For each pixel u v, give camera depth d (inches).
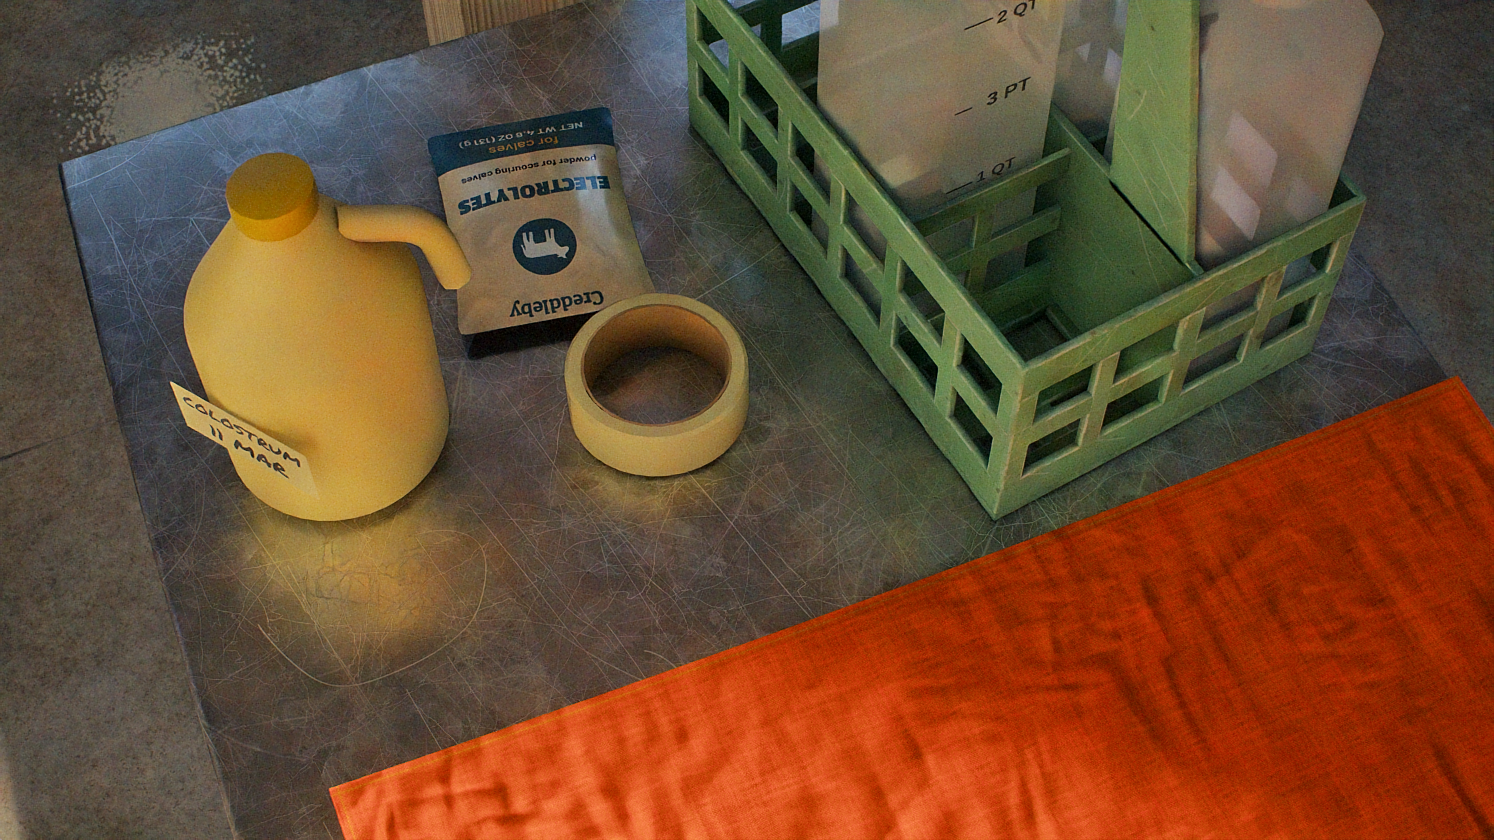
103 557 81.03
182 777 75.41
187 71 96.93
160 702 77.25
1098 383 38.34
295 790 37.28
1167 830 36.72
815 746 37.81
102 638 78.86
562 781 37.40
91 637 78.88
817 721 38.11
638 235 44.95
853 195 39.87
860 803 37.13
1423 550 40.15
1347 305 43.84
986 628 39.23
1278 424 42.00
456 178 45.08
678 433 40.20
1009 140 42.09
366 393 37.41
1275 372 42.78
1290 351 42.37
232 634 39.19
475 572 40.02
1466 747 37.55
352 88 47.63
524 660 38.90
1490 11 99.68
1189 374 41.28
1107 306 41.36
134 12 99.47
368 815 36.97
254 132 46.86
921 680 38.59
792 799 37.18
